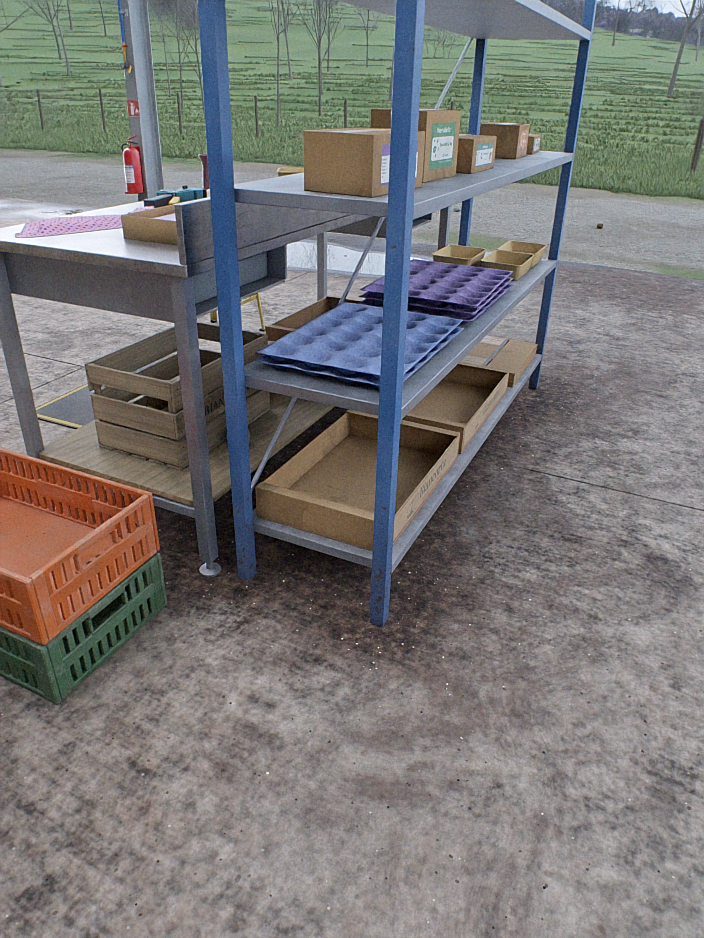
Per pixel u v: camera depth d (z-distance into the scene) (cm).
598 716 156.3
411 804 135.8
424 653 173.1
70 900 116.8
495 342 313.8
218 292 156.7
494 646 175.8
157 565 177.4
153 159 697.4
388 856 126.1
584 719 155.5
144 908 116.3
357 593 193.0
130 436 206.2
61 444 215.8
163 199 219.4
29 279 185.0
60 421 283.2
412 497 188.5
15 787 135.9
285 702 158.0
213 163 142.7
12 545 176.1
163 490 193.1
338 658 170.8
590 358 370.4
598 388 332.7
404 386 165.7
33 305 432.5
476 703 159.1
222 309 158.3
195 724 151.6
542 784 140.4
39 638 145.3
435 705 158.3
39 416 287.0
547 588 197.0
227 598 189.6
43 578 141.4
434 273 239.8
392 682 164.3
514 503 237.4
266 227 176.4
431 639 177.6
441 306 215.0
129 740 147.2
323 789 138.3
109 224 191.7
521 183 1112.3
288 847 127.1
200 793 136.6
